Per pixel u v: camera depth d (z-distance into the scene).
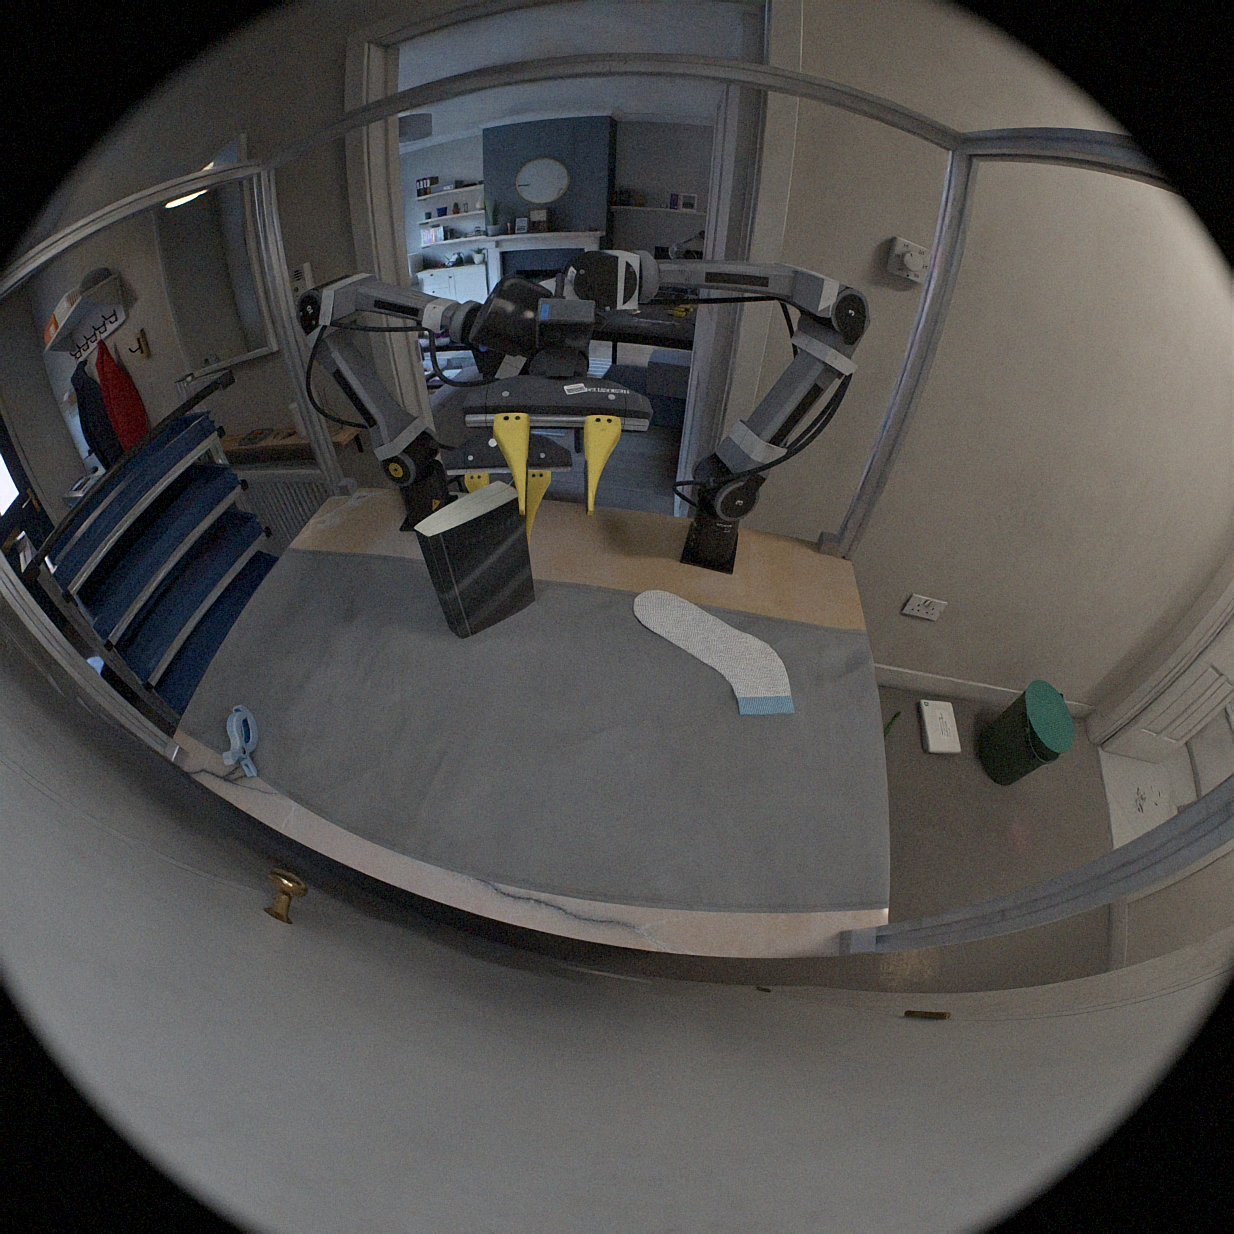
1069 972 0.721
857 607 0.630
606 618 0.601
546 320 0.281
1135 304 0.300
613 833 0.433
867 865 0.401
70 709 0.386
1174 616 0.830
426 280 3.938
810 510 1.128
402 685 0.527
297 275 0.742
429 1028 0.187
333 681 0.523
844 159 0.440
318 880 0.753
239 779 0.424
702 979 0.998
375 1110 0.072
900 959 0.968
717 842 0.427
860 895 0.381
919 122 0.169
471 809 0.440
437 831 0.422
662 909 0.385
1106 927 0.773
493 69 0.198
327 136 0.237
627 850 0.422
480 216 3.518
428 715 0.504
